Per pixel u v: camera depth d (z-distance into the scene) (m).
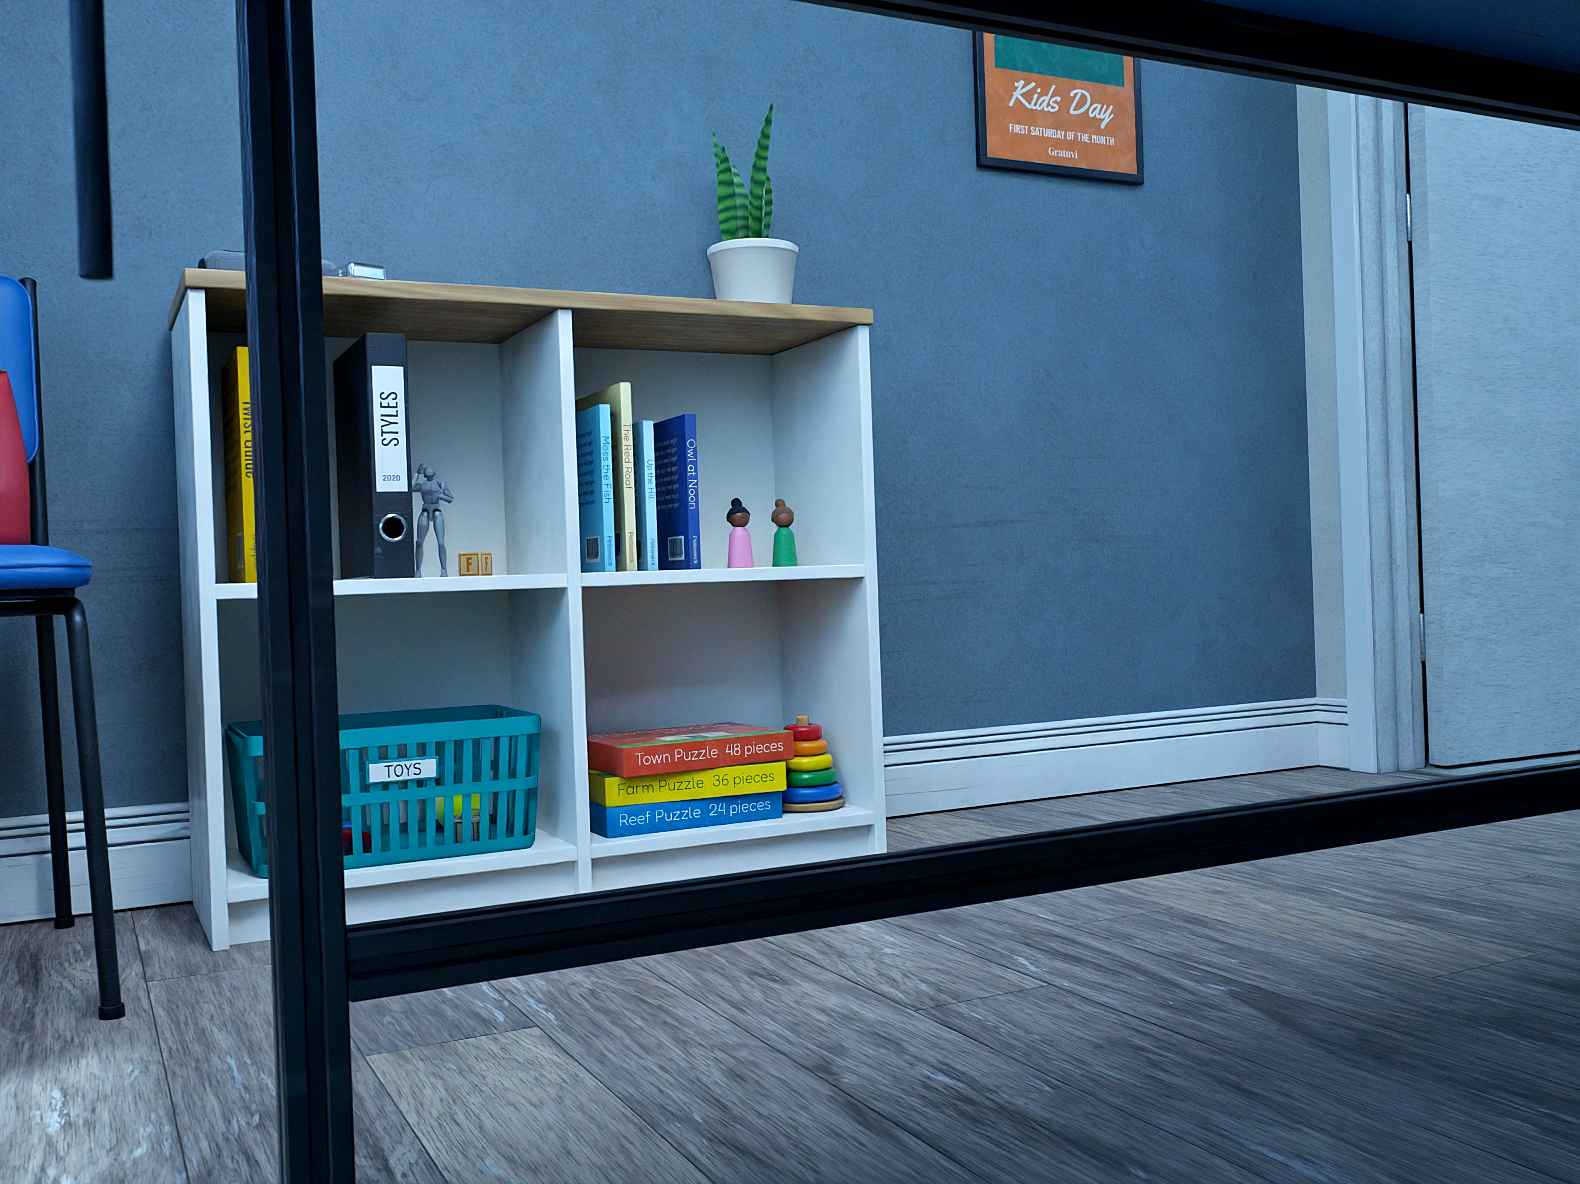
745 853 1.985
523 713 1.926
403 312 1.844
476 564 1.944
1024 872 0.987
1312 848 1.097
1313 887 1.792
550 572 1.919
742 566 2.033
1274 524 2.813
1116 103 2.637
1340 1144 0.999
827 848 2.041
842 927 1.671
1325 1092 1.098
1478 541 2.780
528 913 0.825
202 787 1.710
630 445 1.922
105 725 1.895
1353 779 2.665
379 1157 1.036
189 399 1.687
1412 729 2.747
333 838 0.776
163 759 1.926
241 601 1.945
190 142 1.949
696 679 2.238
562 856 1.850
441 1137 1.070
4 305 1.735
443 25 2.102
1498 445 2.805
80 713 1.416
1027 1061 1.191
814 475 2.180
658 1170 0.996
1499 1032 1.222
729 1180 0.975
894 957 1.532
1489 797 1.198
